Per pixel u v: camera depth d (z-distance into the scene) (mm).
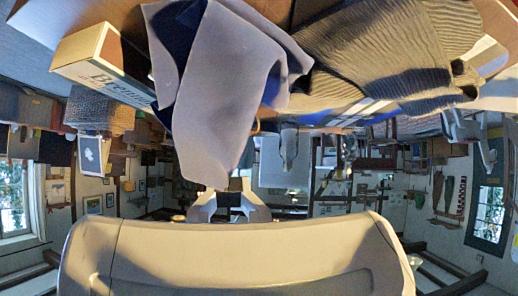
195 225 108
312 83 179
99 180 3784
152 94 186
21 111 1587
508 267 1004
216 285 82
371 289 80
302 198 10084
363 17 90
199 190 6650
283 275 88
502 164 1693
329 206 4686
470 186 2454
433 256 3042
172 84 130
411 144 4377
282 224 113
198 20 106
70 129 2562
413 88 146
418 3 65
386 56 121
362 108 285
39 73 1276
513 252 129
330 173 4864
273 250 99
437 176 3375
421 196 3883
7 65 928
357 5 84
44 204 2121
